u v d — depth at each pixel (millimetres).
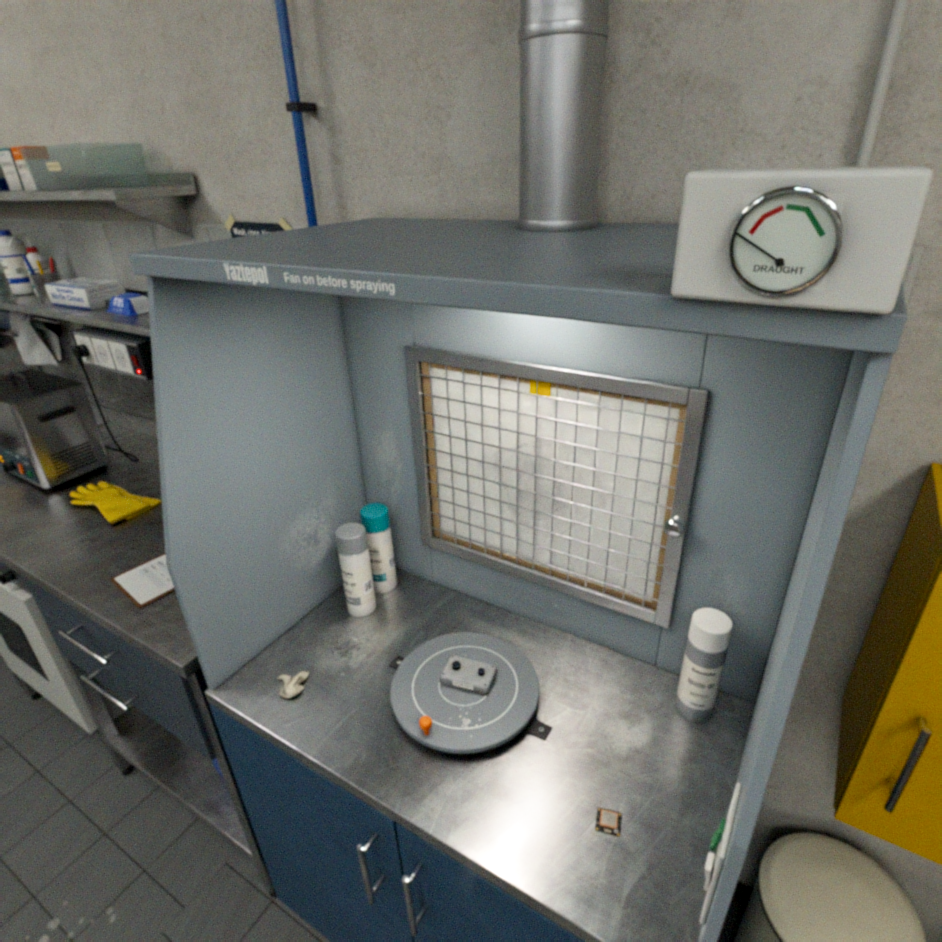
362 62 1133
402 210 1224
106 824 1791
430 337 1125
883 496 970
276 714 1100
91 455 1868
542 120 848
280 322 1094
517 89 1005
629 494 1050
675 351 893
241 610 1170
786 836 1280
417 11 1038
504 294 560
